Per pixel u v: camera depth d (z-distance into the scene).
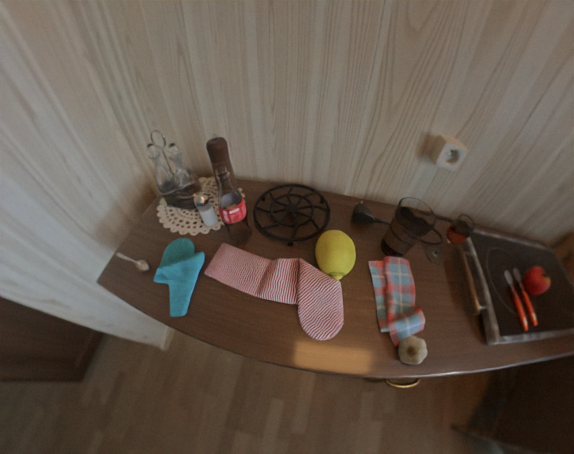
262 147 0.471
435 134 0.343
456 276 0.350
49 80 0.199
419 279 0.349
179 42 0.275
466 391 0.673
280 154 0.478
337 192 0.537
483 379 0.696
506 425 0.331
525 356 0.205
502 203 0.406
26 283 0.219
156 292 0.303
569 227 0.355
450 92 0.267
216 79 0.344
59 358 0.414
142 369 0.725
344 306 0.315
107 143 0.436
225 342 0.263
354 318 0.301
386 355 0.256
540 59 0.144
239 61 0.310
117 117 0.435
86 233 0.413
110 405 0.534
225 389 0.748
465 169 0.377
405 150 0.394
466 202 0.447
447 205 0.475
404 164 0.421
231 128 0.440
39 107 0.200
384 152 0.412
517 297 0.254
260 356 0.254
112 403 0.545
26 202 0.219
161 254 0.360
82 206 0.389
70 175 0.332
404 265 0.361
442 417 0.604
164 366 0.769
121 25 0.225
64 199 0.325
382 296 0.325
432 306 0.309
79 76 0.266
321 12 0.221
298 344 0.271
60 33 0.173
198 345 0.887
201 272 0.343
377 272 0.358
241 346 0.262
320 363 0.251
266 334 0.279
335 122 0.386
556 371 0.318
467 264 0.330
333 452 0.551
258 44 0.280
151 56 0.294
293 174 0.520
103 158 0.436
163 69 0.323
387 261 0.367
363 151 0.424
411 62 0.252
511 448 0.255
